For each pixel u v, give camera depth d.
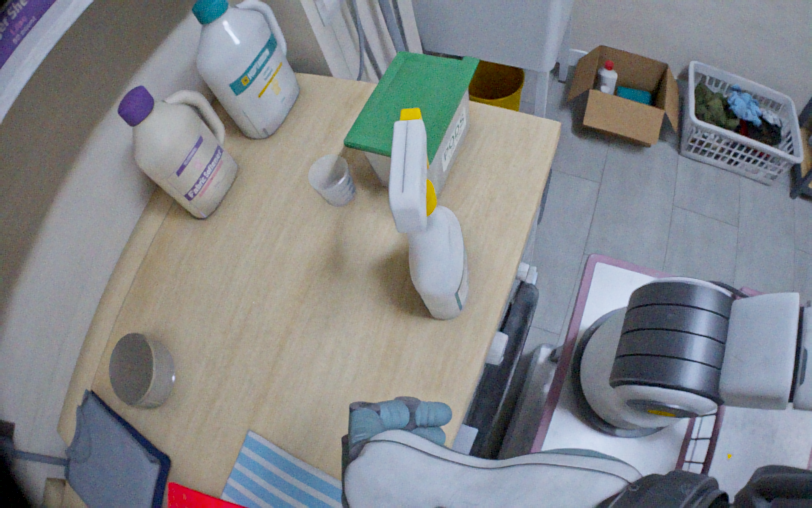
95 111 0.540
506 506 0.110
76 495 0.469
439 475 0.127
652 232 1.524
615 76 1.627
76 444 0.492
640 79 1.707
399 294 0.577
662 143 1.682
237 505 0.454
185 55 0.693
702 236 1.488
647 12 1.486
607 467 0.110
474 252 0.590
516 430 1.164
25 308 0.466
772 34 1.248
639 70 1.666
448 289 0.460
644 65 1.630
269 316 0.585
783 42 1.245
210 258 0.639
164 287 0.627
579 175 1.663
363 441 0.154
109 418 0.499
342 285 0.592
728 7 1.267
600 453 0.119
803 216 1.449
